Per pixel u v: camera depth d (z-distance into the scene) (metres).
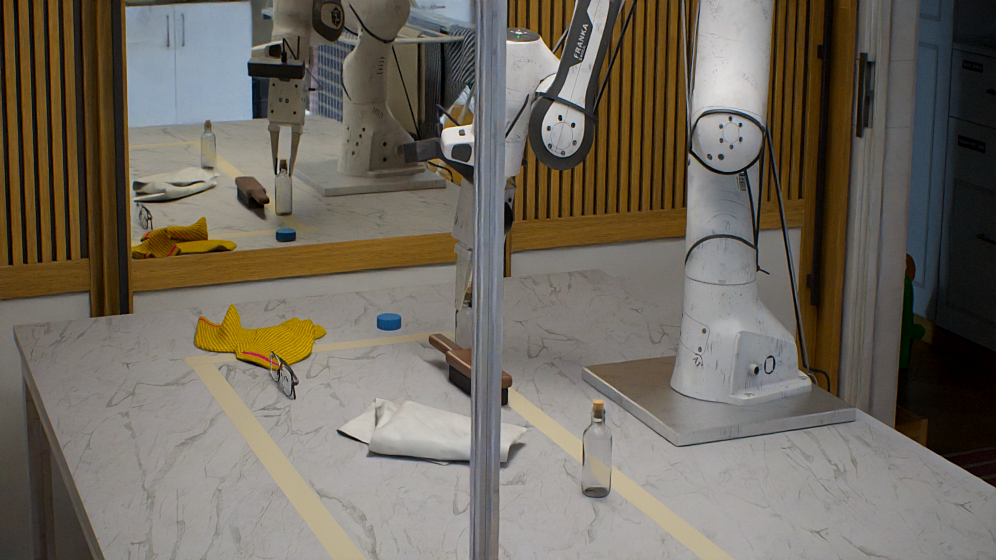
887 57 3.428
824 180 3.499
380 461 2.221
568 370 2.605
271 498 2.094
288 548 1.949
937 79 5.618
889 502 2.099
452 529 2.009
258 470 2.184
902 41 3.449
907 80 3.474
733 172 2.383
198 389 2.496
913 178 5.793
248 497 2.096
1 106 2.851
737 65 2.292
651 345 2.737
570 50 2.379
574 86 2.386
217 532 1.990
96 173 2.938
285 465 2.202
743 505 2.088
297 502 2.082
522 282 3.107
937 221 5.680
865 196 3.491
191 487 2.125
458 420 2.284
